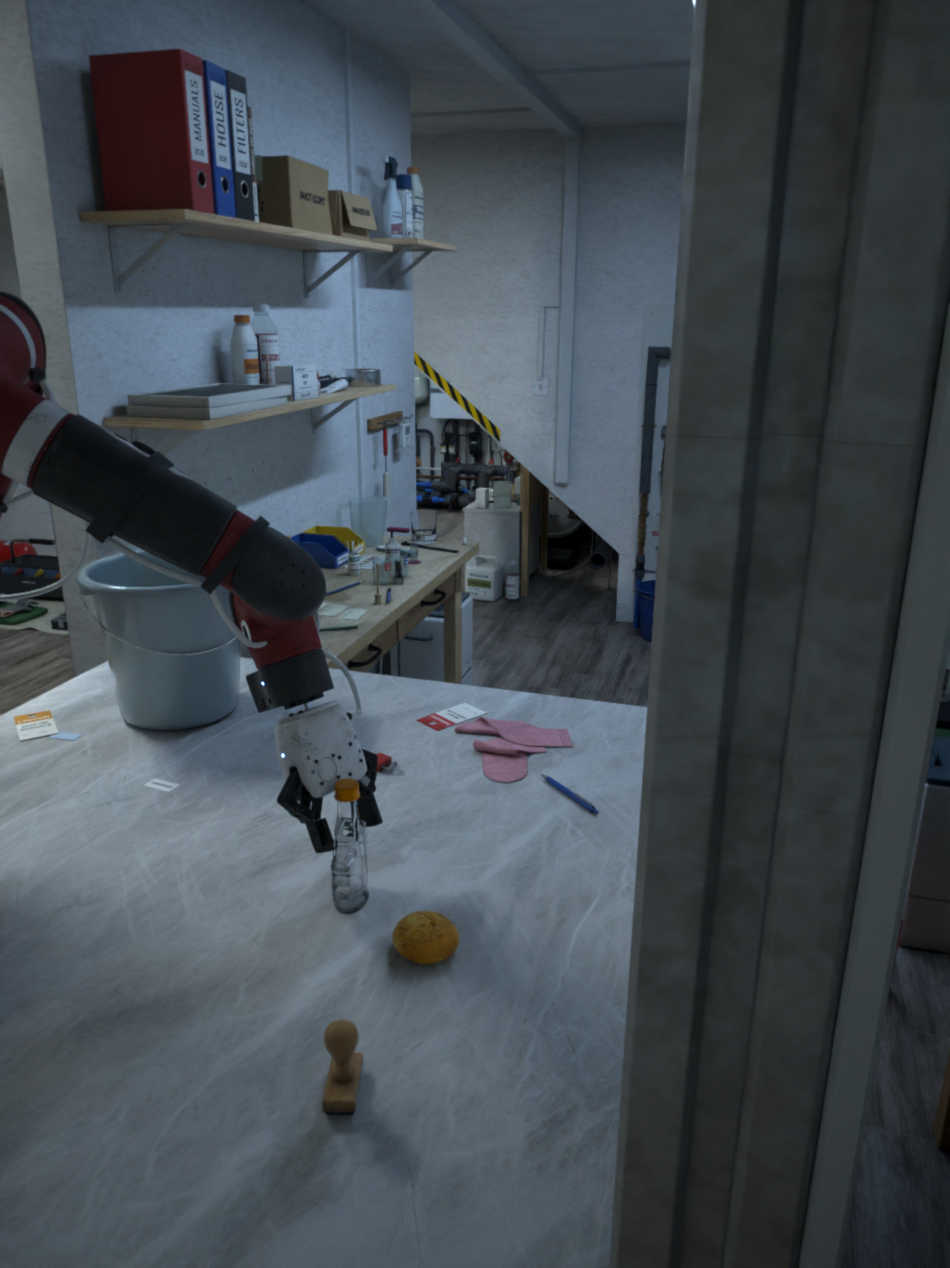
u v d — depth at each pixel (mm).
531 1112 860
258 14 2425
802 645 120
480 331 4822
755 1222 150
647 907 138
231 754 1547
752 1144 145
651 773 131
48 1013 977
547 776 1461
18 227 1834
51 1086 886
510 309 4747
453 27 2675
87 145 1875
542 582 5813
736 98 103
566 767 1509
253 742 1590
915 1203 1776
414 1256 728
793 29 100
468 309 4805
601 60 3220
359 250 2724
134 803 1392
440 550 3011
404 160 3452
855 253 105
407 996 1004
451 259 4752
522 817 1359
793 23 100
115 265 1983
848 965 132
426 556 2943
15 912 1140
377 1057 922
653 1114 149
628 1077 149
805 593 119
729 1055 149
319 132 2802
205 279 2309
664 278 4502
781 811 128
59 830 1319
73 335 1888
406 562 2689
